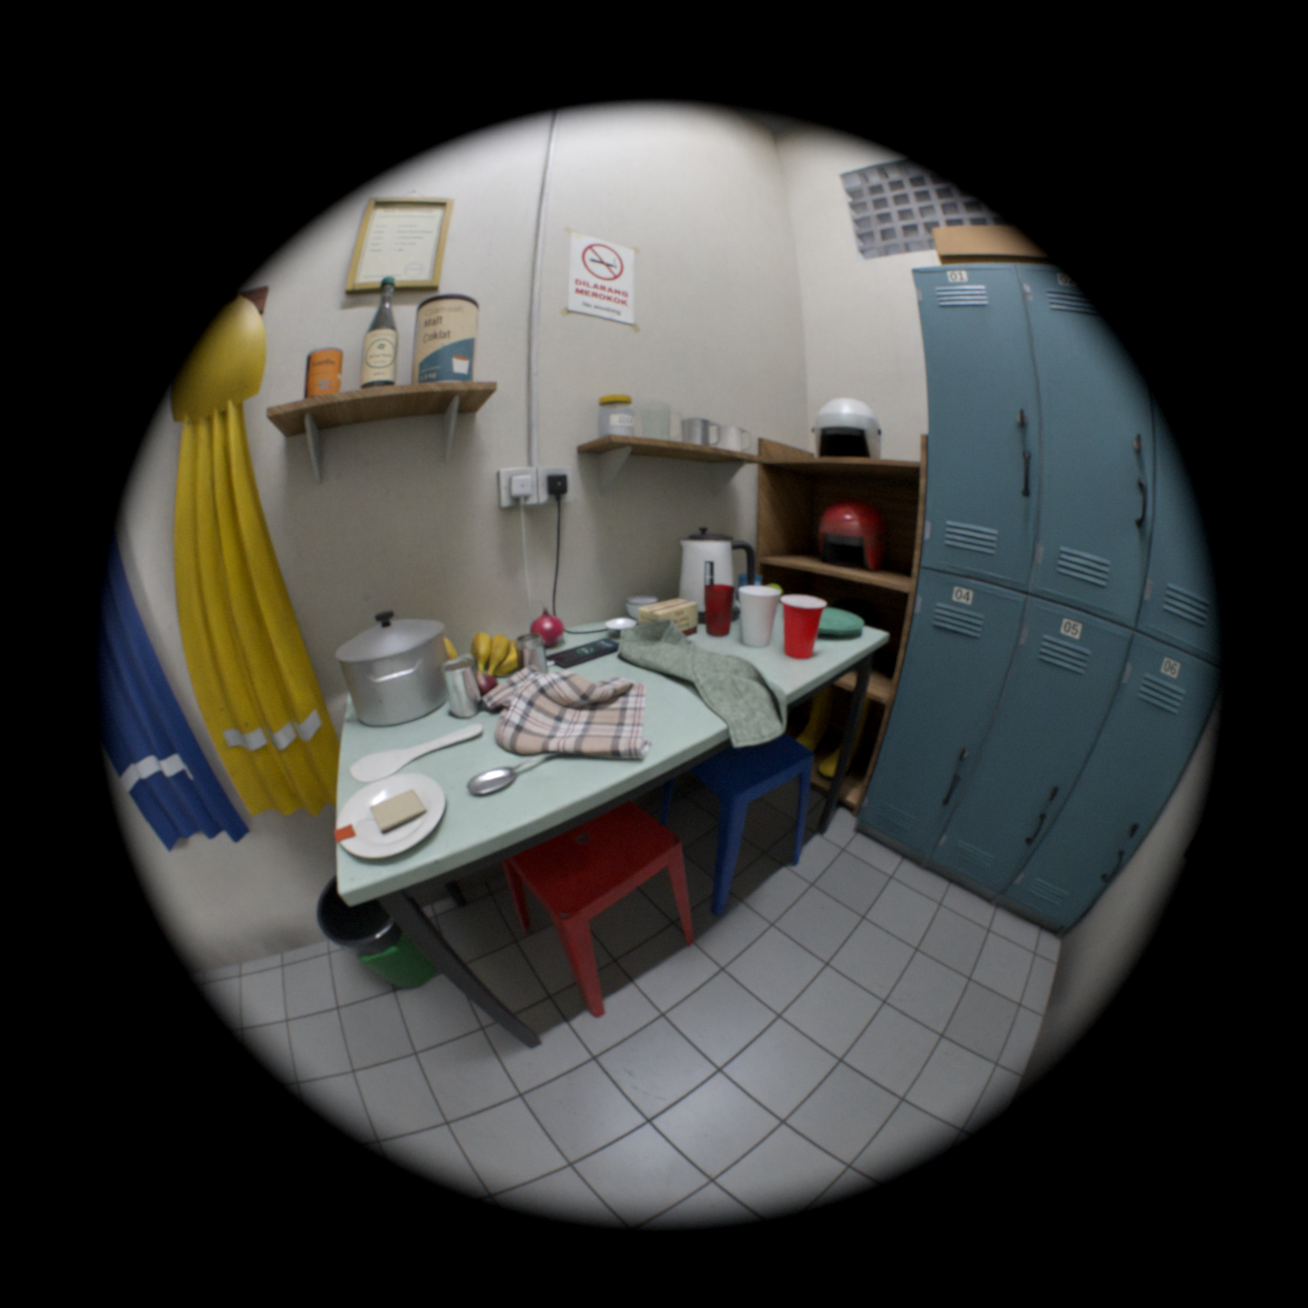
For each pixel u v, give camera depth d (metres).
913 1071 0.416
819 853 1.134
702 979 0.766
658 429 0.955
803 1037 0.581
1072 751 0.567
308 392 0.361
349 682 0.496
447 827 0.350
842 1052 0.521
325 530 0.544
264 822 0.551
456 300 0.426
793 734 1.711
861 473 1.155
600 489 0.914
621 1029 0.637
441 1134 0.301
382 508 0.609
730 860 0.884
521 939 0.860
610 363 0.797
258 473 0.405
